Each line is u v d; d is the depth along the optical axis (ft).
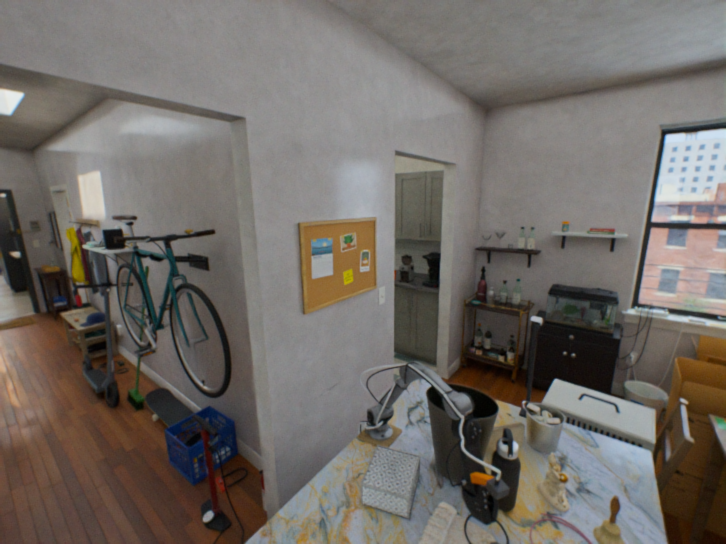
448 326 10.521
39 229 17.729
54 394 10.298
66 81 2.827
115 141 9.330
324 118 5.130
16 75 2.684
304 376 5.468
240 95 3.986
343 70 5.336
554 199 10.051
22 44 2.530
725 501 5.610
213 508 6.139
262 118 4.263
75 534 5.901
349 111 5.567
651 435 4.881
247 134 4.121
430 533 3.171
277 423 5.112
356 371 6.662
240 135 4.213
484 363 11.913
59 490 6.819
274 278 4.728
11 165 16.700
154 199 8.334
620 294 9.449
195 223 7.168
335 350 6.041
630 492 3.738
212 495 6.074
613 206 9.192
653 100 8.316
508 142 10.566
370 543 3.216
